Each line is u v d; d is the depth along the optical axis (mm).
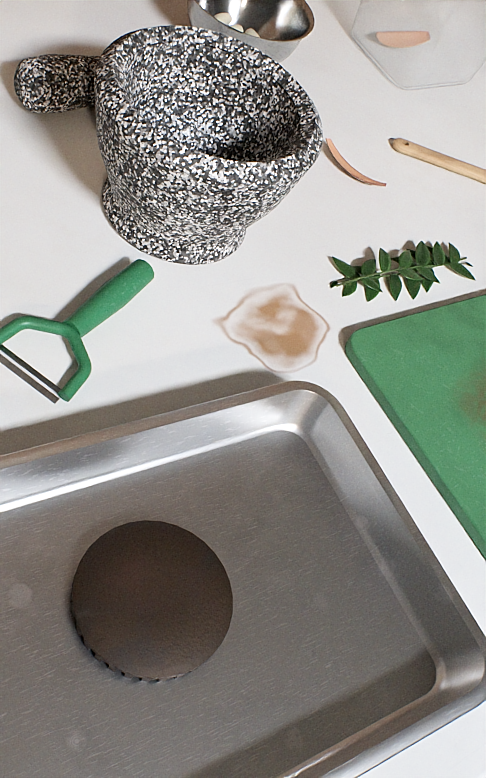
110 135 547
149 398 550
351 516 544
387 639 501
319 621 494
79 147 671
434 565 502
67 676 430
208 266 640
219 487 525
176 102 638
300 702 461
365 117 835
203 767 425
